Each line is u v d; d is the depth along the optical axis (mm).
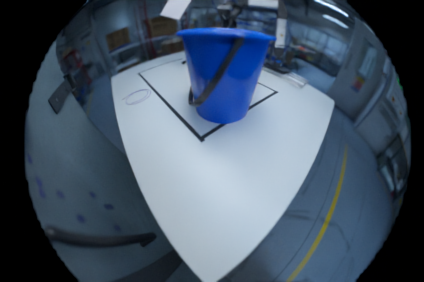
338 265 430
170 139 352
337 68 3507
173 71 691
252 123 399
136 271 142
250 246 195
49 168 85
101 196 235
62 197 97
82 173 202
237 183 276
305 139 363
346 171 1061
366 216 648
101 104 1864
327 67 3914
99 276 55
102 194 245
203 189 267
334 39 2675
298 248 671
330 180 1013
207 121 401
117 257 137
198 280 305
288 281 500
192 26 4243
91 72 2971
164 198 250
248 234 209
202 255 184
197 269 166
